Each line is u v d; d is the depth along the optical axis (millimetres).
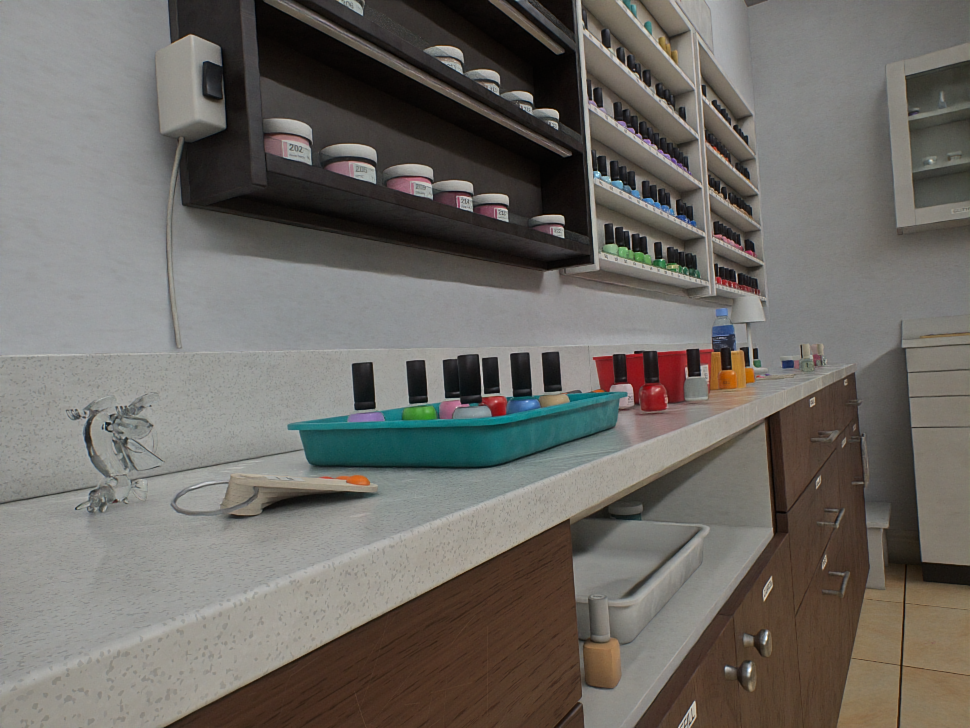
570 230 1154
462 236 905
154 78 595
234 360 625
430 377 873
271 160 575
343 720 267
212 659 213
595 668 610
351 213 737
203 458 592
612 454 498
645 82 1605
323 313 747
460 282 977
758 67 3021
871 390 2828
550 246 1028
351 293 786
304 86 727
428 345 904
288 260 710
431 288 917
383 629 289
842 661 1617
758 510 1129
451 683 327
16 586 253
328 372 723
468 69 1007
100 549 304
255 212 662
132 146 574
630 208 1456
